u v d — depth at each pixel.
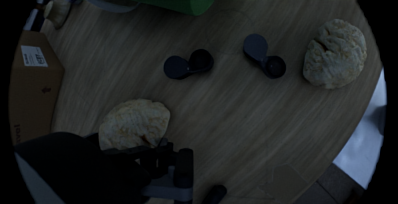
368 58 0.138
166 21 0.207
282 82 0.180
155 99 0.218
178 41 0.205
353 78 0.116
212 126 0.203
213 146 0.205
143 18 0.215
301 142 0.178
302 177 0.179
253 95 0.189
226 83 0.196
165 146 0.147
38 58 0.211
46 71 0.220
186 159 0.122
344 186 0.848
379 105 0.247
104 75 0.238
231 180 0.202
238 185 0.201
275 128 0.185
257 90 0.188
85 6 0.246
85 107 0.254
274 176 0.188
